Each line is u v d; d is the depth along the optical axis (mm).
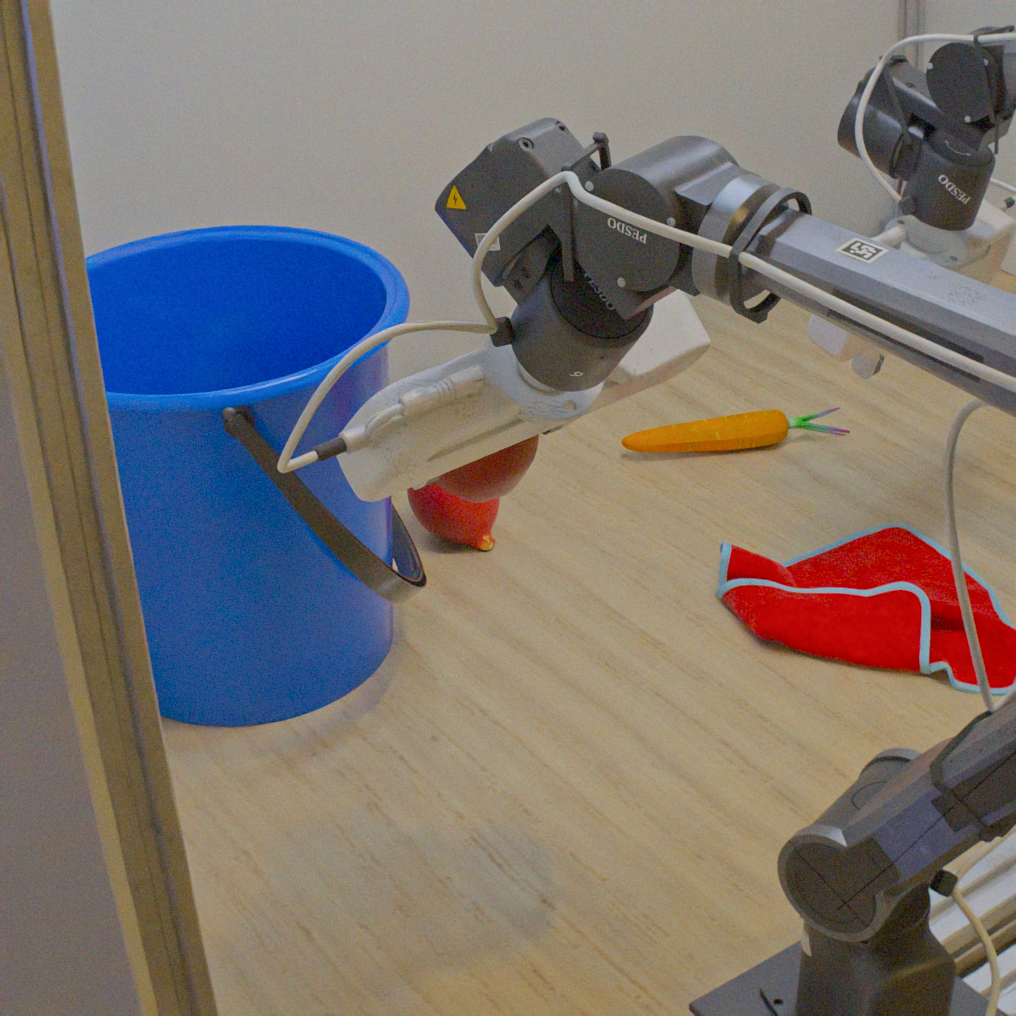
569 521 1491
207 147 1477
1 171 443
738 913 1089
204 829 1181
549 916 1097
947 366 731
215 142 1480
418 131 1585
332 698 1293
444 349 1689
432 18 1550
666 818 1171
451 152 1613
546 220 853
